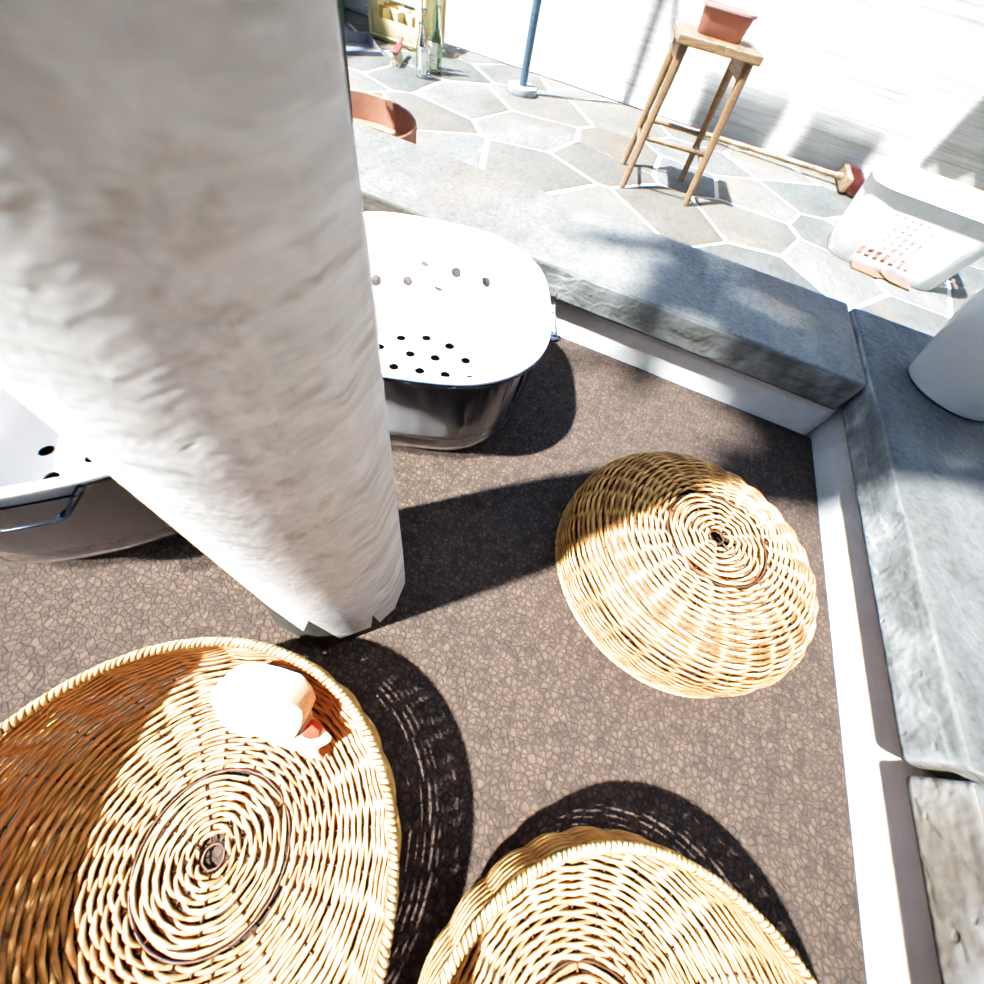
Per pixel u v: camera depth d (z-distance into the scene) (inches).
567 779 10.43
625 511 12.04
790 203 76.46
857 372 16.64
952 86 76.45
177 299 2.50
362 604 9.31
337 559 6.64
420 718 10.65
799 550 12.27
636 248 19.58
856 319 19.31
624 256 18.94
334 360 3.73
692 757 11.16
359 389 4.47
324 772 9.45
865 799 10.88
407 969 8.24
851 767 11.55
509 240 18.04
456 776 10.09
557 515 14.76
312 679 9.73
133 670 8.52
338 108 2.71
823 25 76.99
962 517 12.92
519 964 8.33
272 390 3.41
